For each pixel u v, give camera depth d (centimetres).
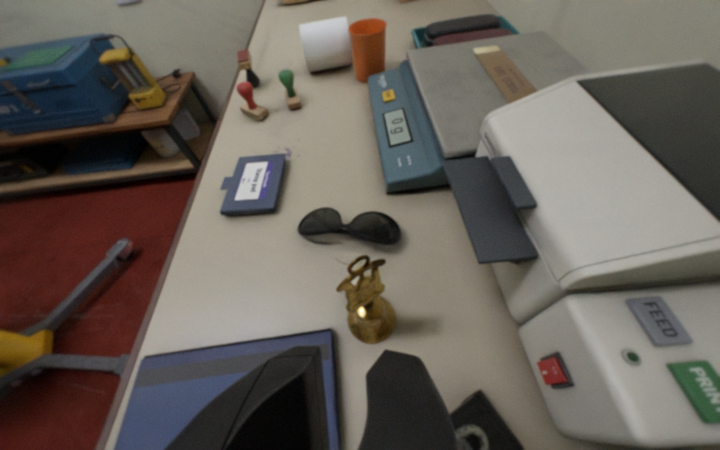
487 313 30.1
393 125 44.7
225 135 54.6
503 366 27.1
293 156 48.6
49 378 112.1
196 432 7.5
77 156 166.9
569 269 19.3
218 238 40.1
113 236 152.5
